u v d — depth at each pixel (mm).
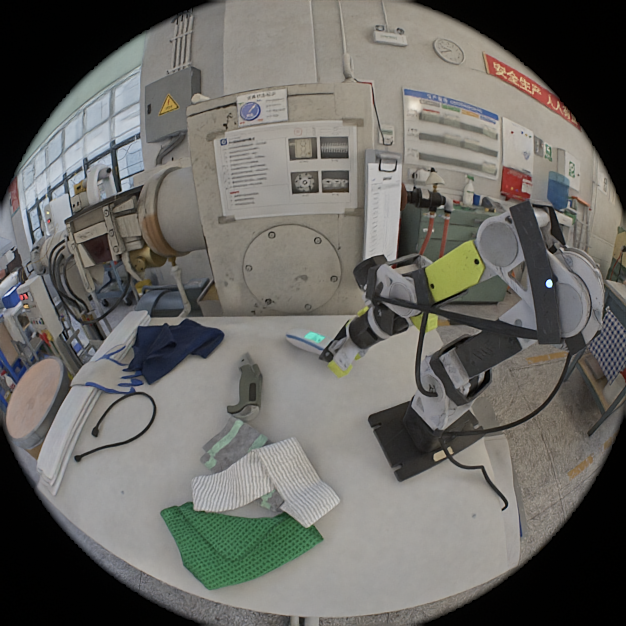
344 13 846
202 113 407
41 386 457
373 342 388
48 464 212
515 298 1969
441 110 1347
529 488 642
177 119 1340
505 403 1095
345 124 426
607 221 1384
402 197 718
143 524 222
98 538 161
